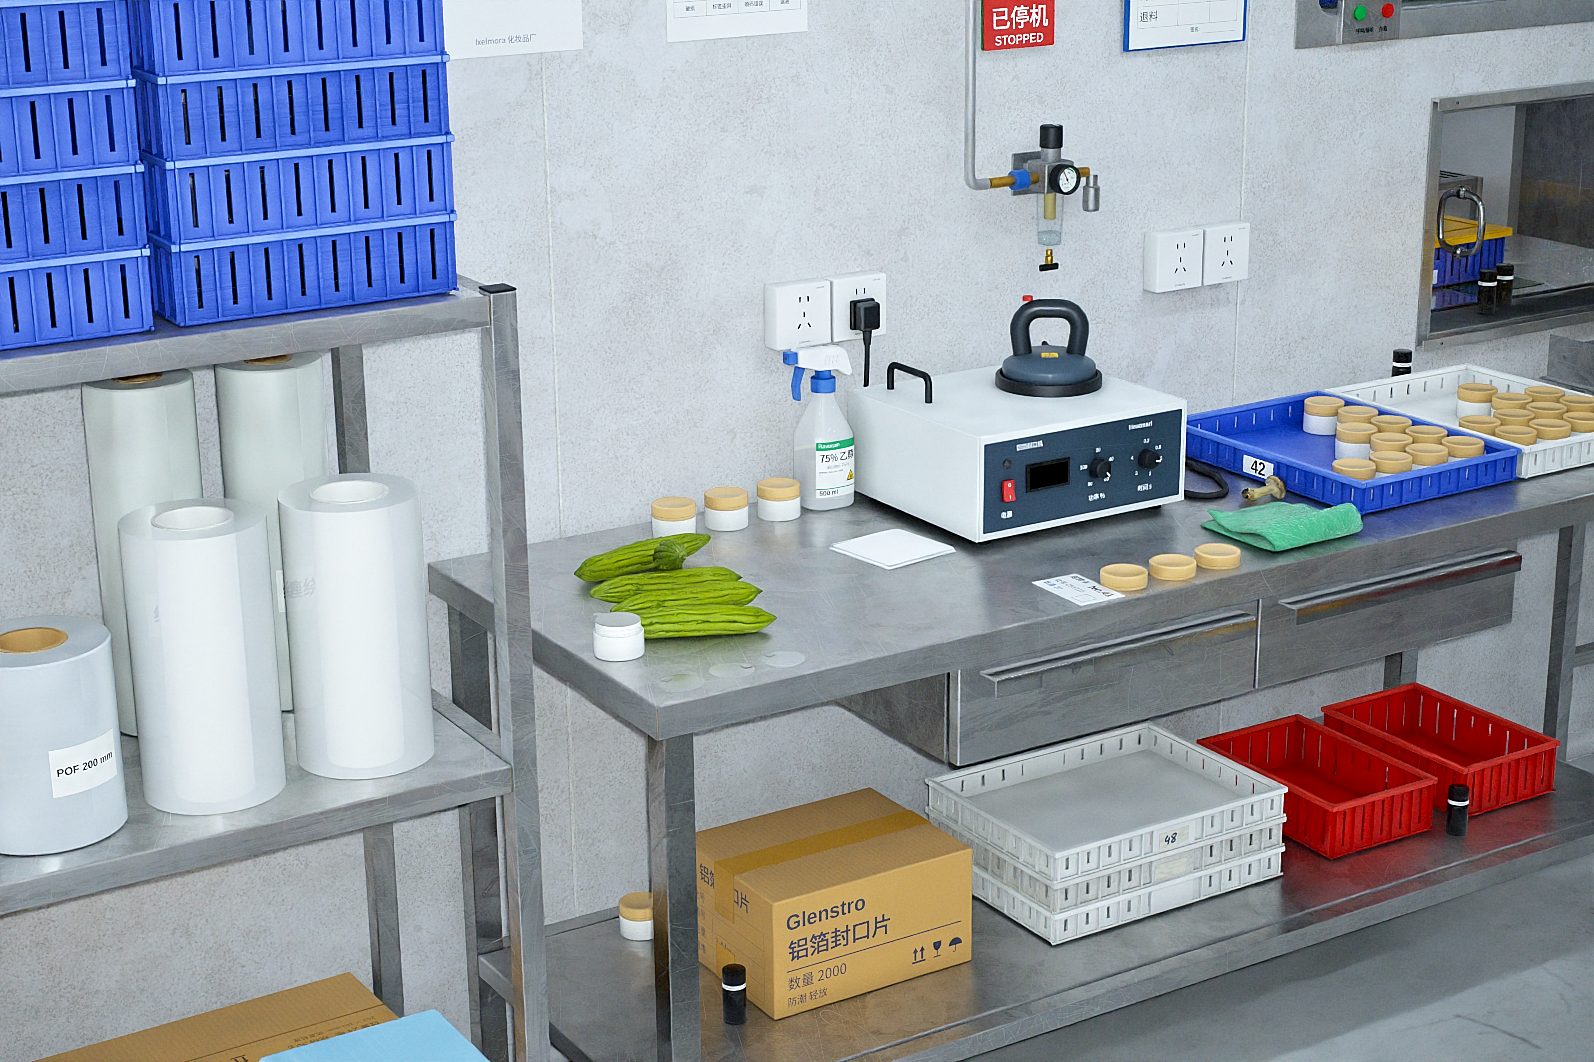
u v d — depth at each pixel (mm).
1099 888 3354
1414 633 3340
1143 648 3044
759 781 3604
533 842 2794
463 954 3414
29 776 2518
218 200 2457
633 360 3324
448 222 2586
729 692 2772
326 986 3142
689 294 3344
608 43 3191
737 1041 3108
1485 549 3372
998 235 3585
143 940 3161
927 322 3558
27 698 2495
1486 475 3470
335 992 3126
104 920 3127
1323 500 3406
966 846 3261
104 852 2552
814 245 3427
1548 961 3759
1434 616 3352
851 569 3167
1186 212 3757
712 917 3255
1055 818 3502
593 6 3167
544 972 2845
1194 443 3617
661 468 3388
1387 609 3301
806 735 3628
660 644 2913
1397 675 4149
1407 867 3561
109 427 2737
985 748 2997
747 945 3184
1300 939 3389
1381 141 3929
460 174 3129
